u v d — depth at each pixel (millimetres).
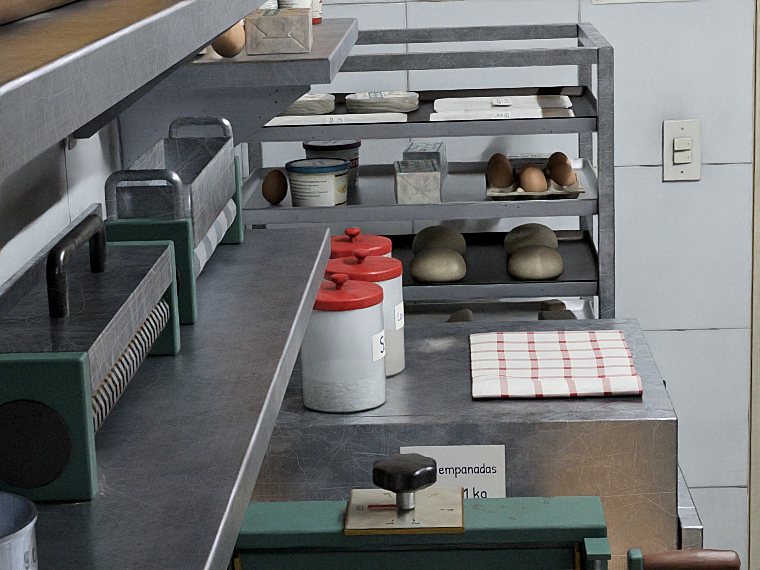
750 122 3343
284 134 2708
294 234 1934
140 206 1564
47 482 1110
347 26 2455
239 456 1191
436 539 1604
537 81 3343
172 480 1149
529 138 3368
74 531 1064
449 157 3384
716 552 1633
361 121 2839
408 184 2763
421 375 2371
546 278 2820
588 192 2879
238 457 1189
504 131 2692
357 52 3344
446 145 3378
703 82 3330
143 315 1303
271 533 1609
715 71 3324
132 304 1262
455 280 2837
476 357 2432
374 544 1608
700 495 3519
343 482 2187
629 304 3435
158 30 879
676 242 3403
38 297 1262
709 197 3380
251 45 2097
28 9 848
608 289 2718
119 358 1250
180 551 1026
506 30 3068
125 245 1435
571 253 3032
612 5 3304
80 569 1004
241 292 1669
